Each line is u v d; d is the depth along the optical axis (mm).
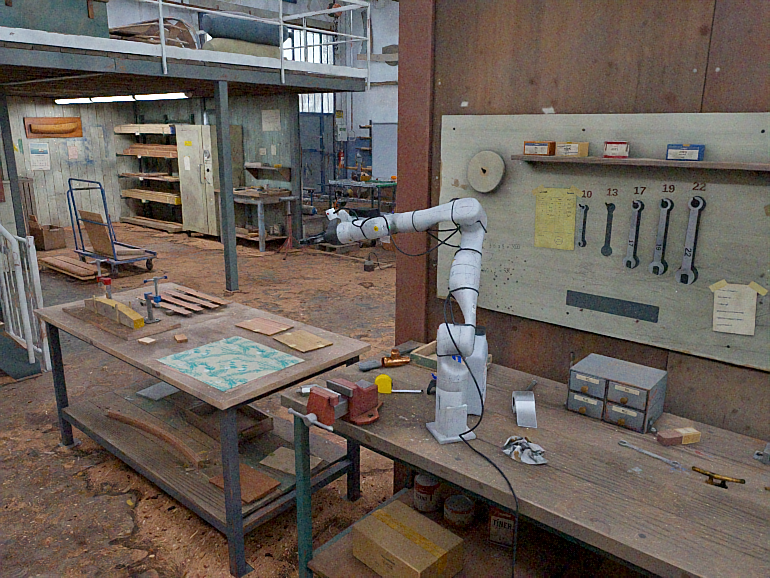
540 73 2050
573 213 2042
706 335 1845
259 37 6501
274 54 6677
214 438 2988
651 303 1934
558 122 2019
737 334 1788
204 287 6750
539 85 2060
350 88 7401
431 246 2490
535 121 2071
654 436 1804
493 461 1659
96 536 2641
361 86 7541
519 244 2200
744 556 1297
